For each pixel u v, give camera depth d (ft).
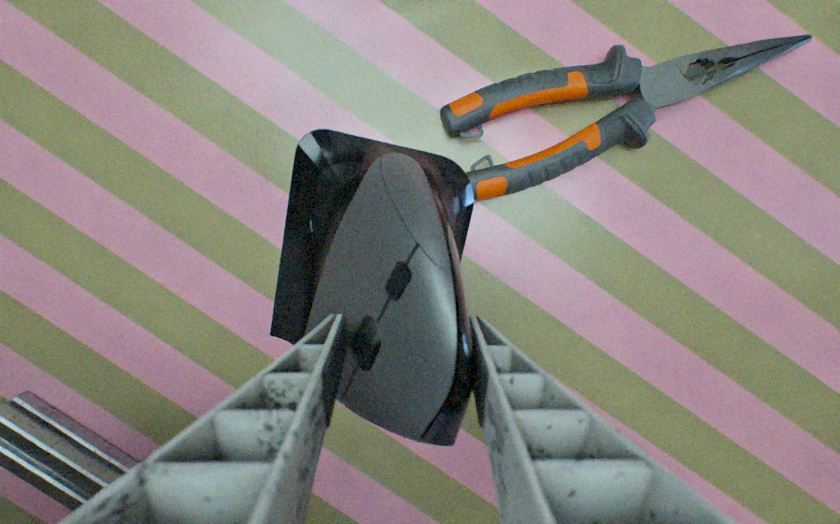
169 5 0.889
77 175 0.930
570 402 0.312
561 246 0.924
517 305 0.940
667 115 0.890
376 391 0.455
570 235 0.921
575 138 0.838
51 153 0.927
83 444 0.954
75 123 0.919
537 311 0.940
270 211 0.930
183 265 0.947
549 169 0.844
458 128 0.843
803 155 0.893
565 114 0.895
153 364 0.973
